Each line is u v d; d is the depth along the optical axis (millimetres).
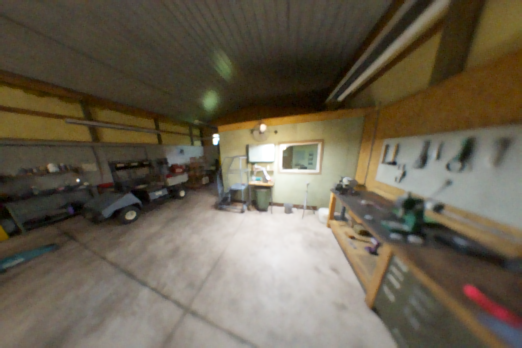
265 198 3121
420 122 1347
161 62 3287
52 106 3152
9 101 2596
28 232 2635
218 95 5673
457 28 1043
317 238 2171
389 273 958
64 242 2279
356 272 1508
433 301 657
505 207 770
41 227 2834
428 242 924
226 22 2361
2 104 2524
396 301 882
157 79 3847
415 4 674
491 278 640
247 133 3286
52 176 3128
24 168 2744
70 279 1545
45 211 3032
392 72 1882
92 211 2624
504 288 590
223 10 2135
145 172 5484
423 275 697
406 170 1479
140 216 3262
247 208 3513
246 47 2956
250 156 3141
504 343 424
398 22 783
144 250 2048
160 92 4485
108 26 2233
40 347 951
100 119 4084
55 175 3174
